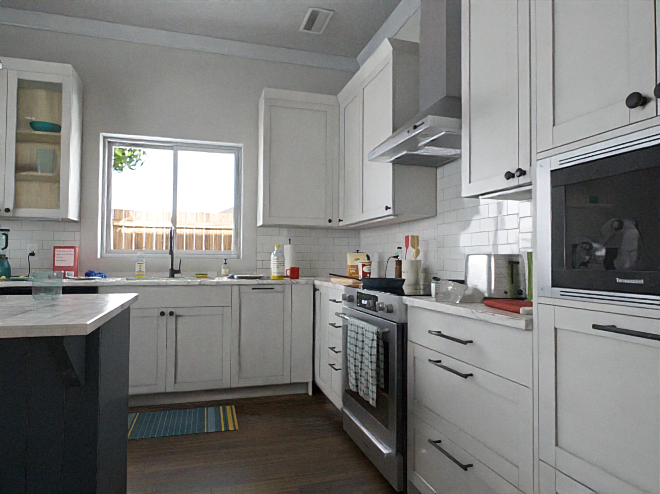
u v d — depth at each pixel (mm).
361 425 2288
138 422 2825
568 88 1119
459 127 2049
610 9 1007
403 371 1948
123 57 3666
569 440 1100
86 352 1350
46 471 1311
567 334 1111
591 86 1053
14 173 3136
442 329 1663
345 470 2211
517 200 2113
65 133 3232
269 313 3353
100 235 3659
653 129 898
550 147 1163
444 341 1648
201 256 3904
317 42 3879
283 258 3434
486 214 2367
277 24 3586
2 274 3113
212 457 2345
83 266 3541
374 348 2001
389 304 1995
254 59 3977
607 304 996
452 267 2676
